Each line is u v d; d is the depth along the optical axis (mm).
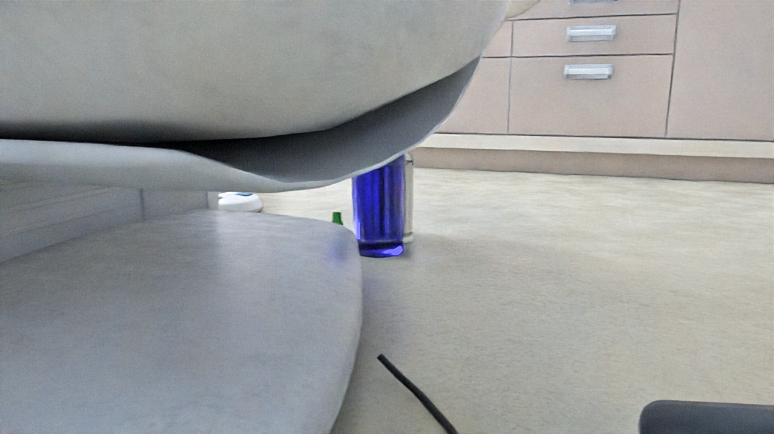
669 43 1645
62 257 586
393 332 631
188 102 188
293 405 352
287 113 208
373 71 207
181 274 531
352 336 470
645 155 1763
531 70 1790
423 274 833
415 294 750
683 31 1627
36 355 388
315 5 174
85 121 213
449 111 373
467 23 284
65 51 178
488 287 777
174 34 168
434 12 234
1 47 182
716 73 1621
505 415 468
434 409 464
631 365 553
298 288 506
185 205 838
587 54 1725
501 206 1331
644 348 589
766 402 485
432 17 234
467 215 1234
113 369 370
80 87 192
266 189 217
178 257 580
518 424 455
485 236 1053
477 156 1942
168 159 197
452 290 765
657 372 539
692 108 1661
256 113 203
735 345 595
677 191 1530
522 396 497
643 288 771
